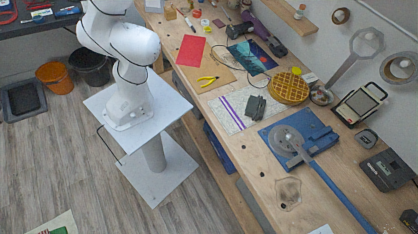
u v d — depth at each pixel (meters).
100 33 0.570
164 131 1.721
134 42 0.572
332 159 0.804
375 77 0.814
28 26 1.183
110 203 1.407
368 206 0.720
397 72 0.744
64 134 1.636
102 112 0.860
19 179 1.430
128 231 1.331
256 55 1.080
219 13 1.256
